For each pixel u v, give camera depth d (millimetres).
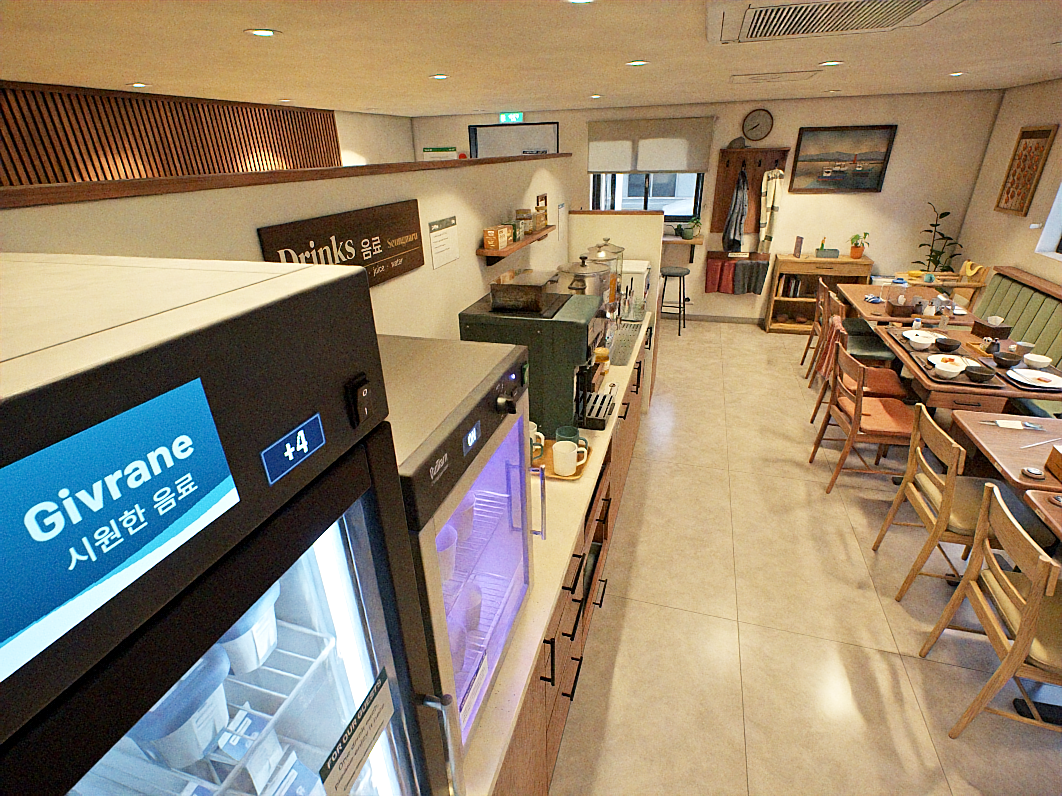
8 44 1771
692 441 3585
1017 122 4224
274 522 368
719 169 5300
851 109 4810
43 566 232
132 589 273
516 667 1045
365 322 445
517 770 1138
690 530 2760
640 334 2868
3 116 2558
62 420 234
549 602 1192
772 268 5562
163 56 2052
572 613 1644
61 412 233
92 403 245
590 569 2331
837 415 3032
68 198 729
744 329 5709
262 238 1054
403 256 1567
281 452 365
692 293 5908
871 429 2782
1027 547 1496
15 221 680
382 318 1516
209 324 302
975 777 1663
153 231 853
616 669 2037
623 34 1879
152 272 435
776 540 2674
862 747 1753
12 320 313
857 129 4840
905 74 3283
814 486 3084
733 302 5821
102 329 293
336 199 1272
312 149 4556
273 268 438
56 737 245
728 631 2183
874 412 2925
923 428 2204
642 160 5428
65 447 236
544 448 1797
